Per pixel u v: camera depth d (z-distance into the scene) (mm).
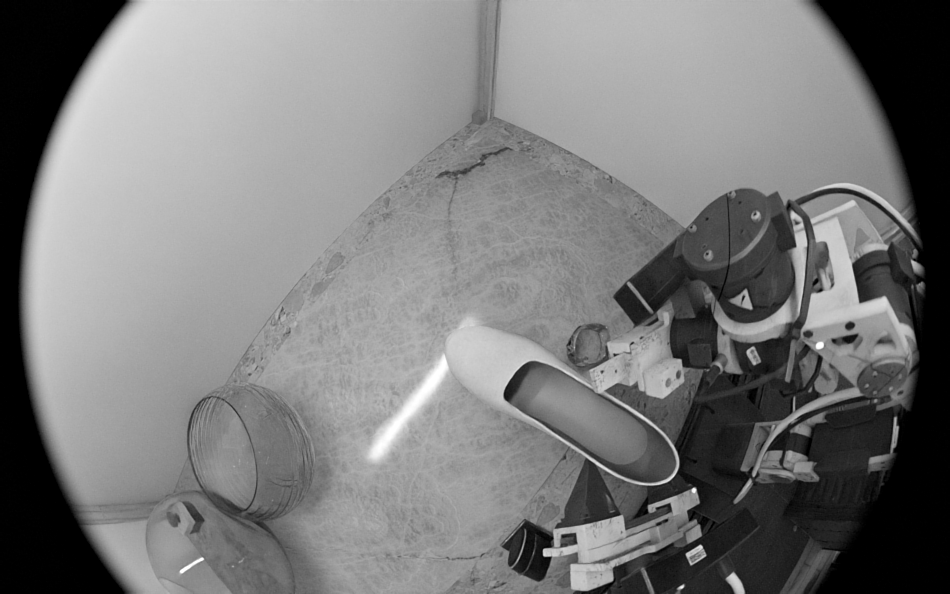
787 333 74
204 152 177
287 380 377
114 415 130
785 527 645
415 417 366
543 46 376
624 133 435
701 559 77
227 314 322
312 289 438
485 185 514
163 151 128
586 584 121
